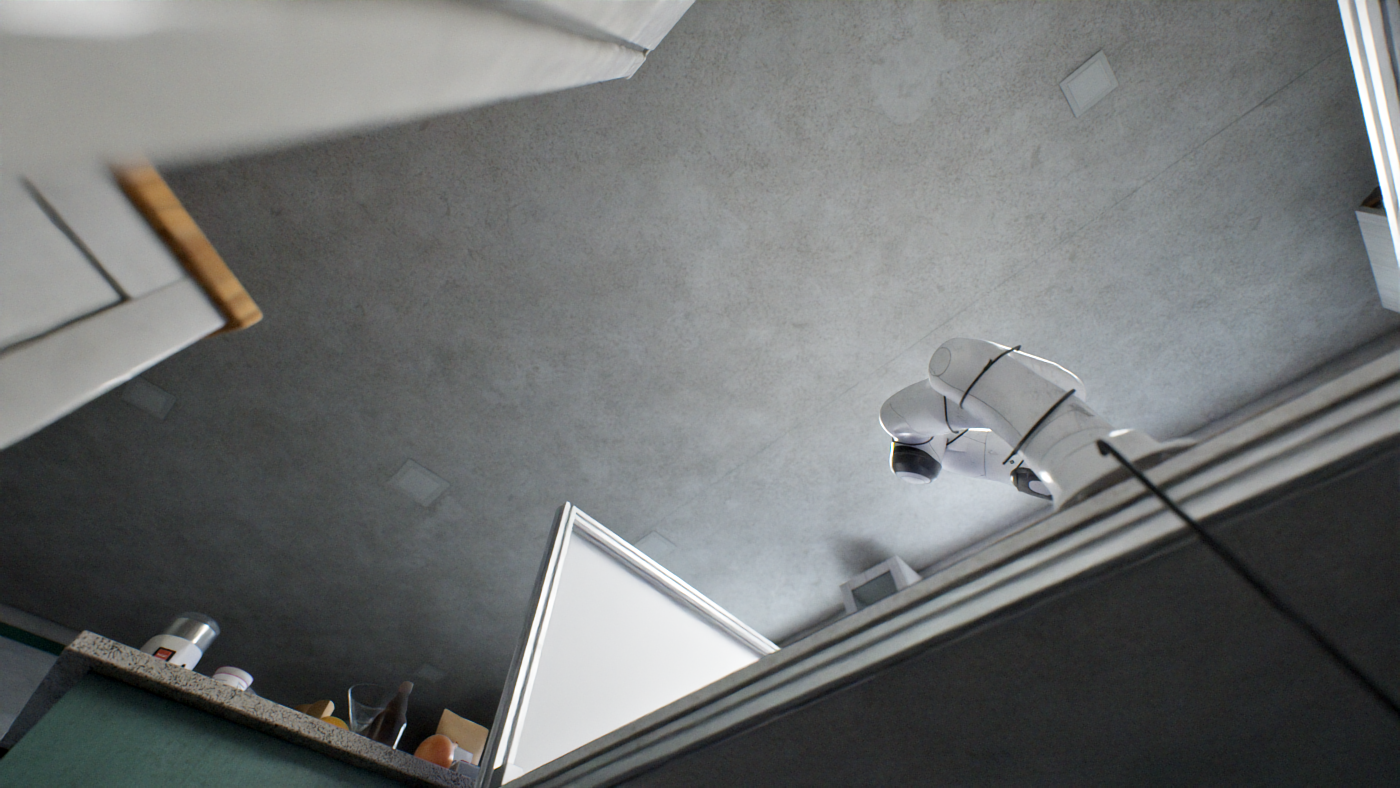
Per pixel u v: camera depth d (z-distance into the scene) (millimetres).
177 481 2414
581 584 1350
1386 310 1926
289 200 1742
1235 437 451
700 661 1517
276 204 1749
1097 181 1694
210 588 2826
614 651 1298
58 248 378
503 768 875
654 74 1543
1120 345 2010
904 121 1605
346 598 2865
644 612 1464
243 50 103
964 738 718
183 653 995
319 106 142
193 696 832
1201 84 1548
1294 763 751
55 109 79
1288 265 1838
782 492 2427
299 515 2527
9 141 77
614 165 1677
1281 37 1485
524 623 1151
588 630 1277
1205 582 541
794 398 2149
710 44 1503
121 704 794
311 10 114
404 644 3092
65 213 383
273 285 1902
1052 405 697
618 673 1267
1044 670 629
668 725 697
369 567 2726
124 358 399
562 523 1375
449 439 2273
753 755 749
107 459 2346
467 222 1777
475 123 1615
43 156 84
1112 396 2134
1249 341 1997
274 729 887
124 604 2905
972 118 1599
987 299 1913
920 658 551
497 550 2650
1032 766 761
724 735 641
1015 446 733
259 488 2434
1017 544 521
